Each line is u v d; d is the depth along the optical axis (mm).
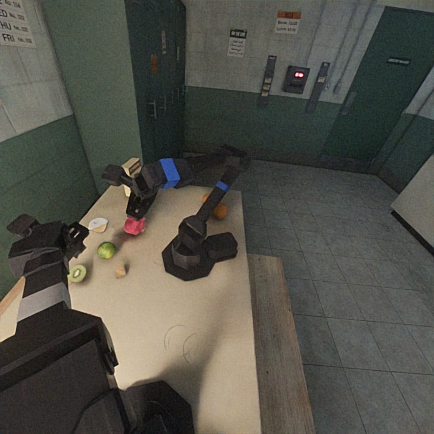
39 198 1073
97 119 1266
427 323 1347
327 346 1201
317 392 1018
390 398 1009
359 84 2534
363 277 1632
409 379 1080
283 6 2135
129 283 659
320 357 1151
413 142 2694
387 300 1475
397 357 1168
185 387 457
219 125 3069
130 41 1002
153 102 1488
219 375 481
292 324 873
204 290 662
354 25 2171
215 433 400
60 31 979
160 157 1887
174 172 452
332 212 2344
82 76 1109
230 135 3154
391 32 2172
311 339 1229
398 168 2900
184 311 602
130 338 531
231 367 496
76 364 131
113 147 1385
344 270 1678
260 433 404
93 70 1086
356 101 2664
